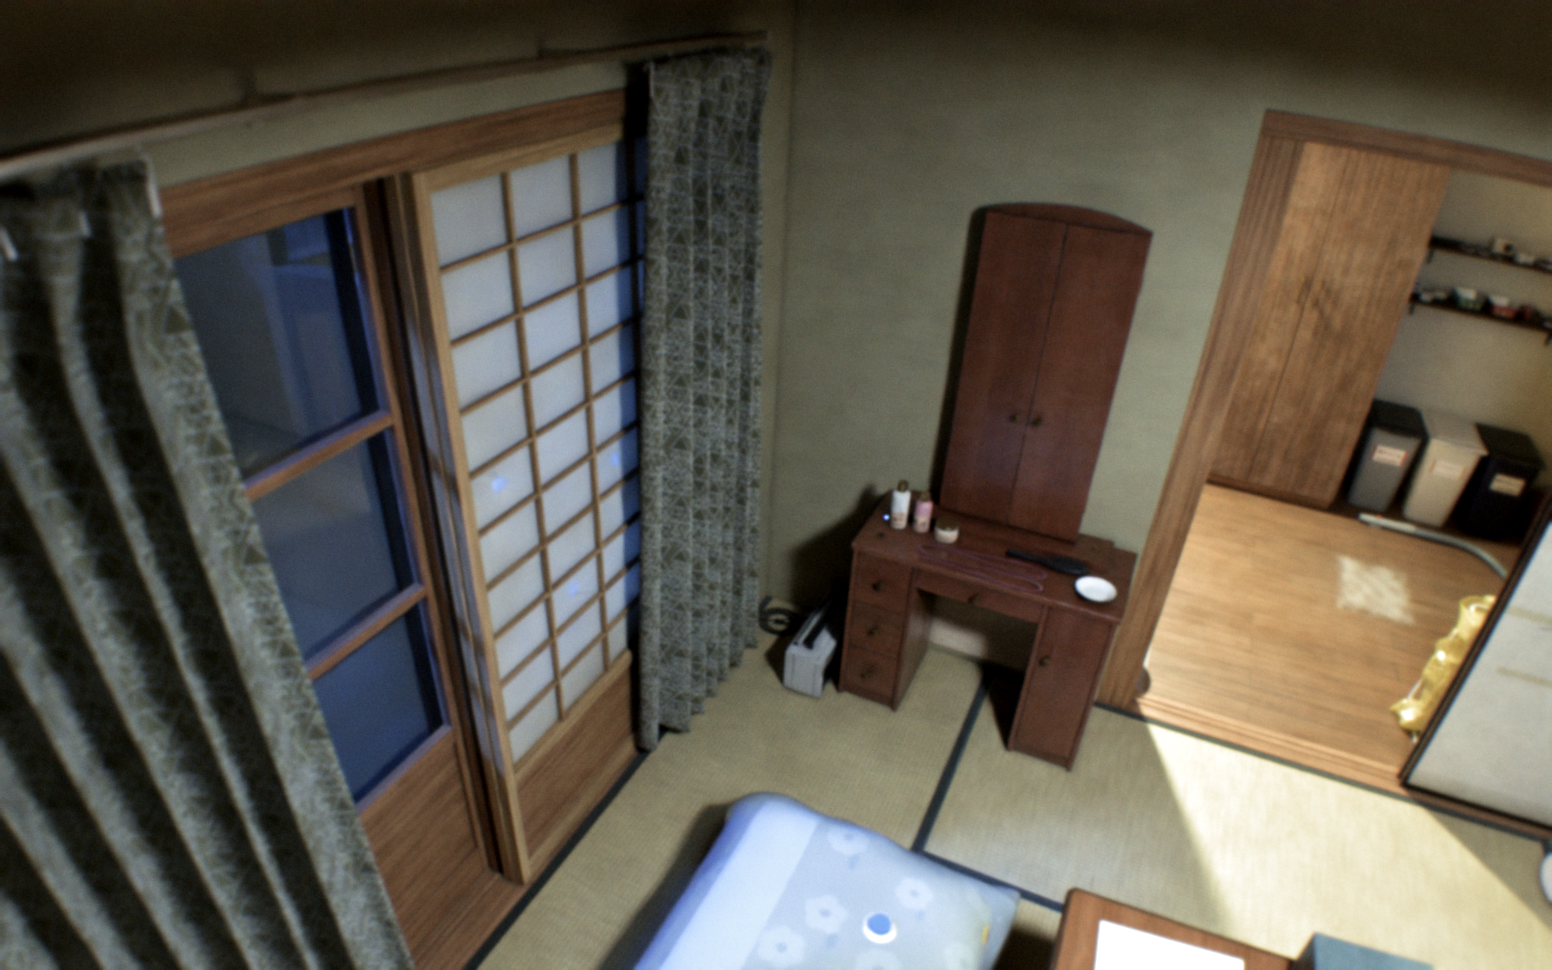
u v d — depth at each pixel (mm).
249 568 1265
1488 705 2503
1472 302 3771
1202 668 3242
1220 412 2476
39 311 888
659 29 1940
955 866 2515
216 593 1154
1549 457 4038
